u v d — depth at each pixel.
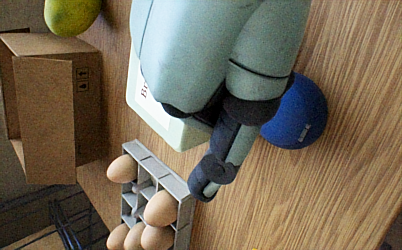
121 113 0.454
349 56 0.186
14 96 0.545
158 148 0.385
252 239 0.279
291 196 0.237
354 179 0.196
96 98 0.502
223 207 0.304
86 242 1.039
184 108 0.096
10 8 0.592
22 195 0.778
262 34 0.076
